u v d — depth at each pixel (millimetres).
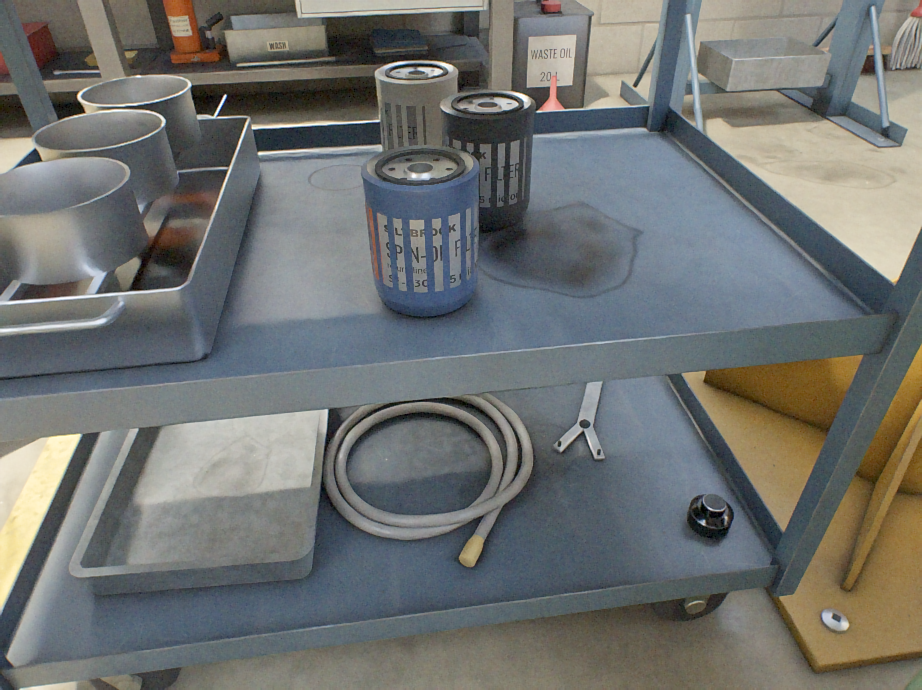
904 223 1707
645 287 606
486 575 736
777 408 1116
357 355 530
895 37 2830
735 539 770
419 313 557
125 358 511
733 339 499
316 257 659
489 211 671
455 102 651
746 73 2144
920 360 865
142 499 826
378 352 533
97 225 484
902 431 922
